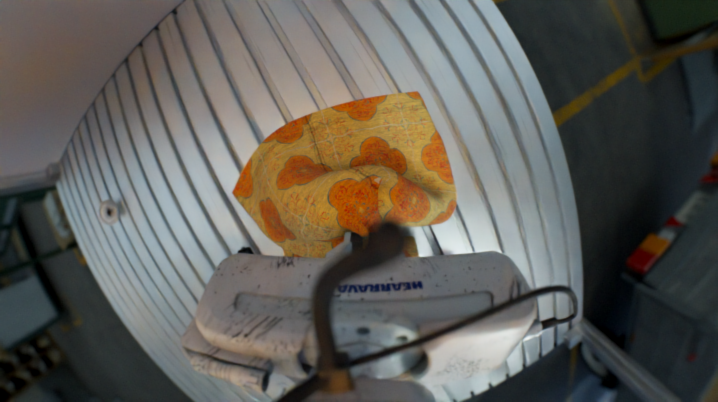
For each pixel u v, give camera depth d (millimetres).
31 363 1414
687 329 283
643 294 484
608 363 191
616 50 858
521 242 275
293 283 136
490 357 90
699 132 826
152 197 298
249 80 265
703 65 688
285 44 267
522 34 936
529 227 271
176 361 356
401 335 95
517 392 1309
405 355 102
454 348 87
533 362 313
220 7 250
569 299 293
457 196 271
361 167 197
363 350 97
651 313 440
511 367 312
